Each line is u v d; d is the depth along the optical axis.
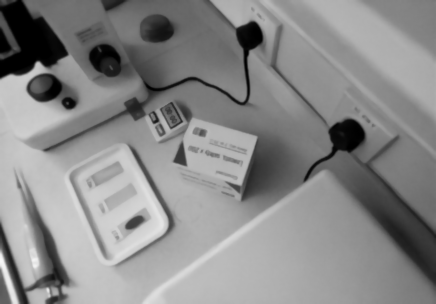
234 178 0.441
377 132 0.344
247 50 0.467
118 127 0.595
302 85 0.447
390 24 0.102
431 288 0.239
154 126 0.577
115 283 0.472
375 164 0.400
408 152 0.335
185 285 0.239
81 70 0.580
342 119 0.385
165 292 0.238
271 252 0.250
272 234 0.256
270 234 0.256
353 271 0.243
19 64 0.423
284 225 0.259
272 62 0.471
